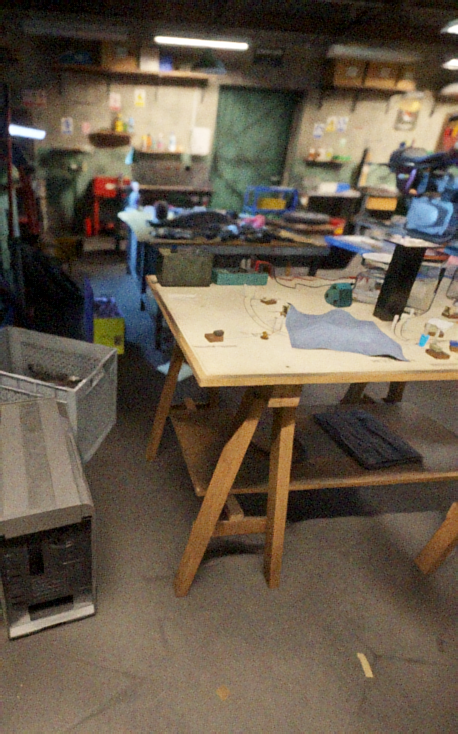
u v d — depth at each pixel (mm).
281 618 1131
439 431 1464
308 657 1044
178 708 937
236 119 6625
